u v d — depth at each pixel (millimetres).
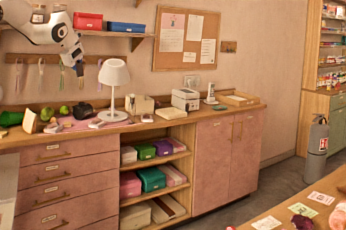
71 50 1362
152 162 1765
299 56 3530
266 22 3101
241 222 2063
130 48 2053
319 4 3531
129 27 1896
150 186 1787
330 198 999
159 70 2202
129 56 2047
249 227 811
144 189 1779
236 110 2235
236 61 2800
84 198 1416
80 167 1413
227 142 2191
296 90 3497
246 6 2892
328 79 3688
